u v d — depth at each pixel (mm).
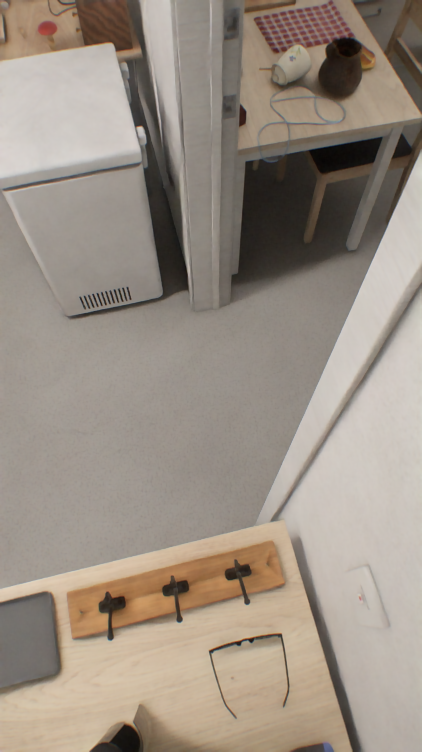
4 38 1919
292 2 2008
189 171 1561
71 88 1672
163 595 995
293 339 2226
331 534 813
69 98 1651
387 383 487
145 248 1958
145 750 819
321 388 656
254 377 2152
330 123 1727
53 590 1017
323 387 647
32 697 940
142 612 982
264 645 972
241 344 2218
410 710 622
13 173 1522
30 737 913
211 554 1043
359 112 1754
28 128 1595
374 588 646
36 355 2206
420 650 549
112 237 1862
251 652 968
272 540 1038
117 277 2075
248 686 944
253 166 2625
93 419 2081
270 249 2430
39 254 1850
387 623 629
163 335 2241
